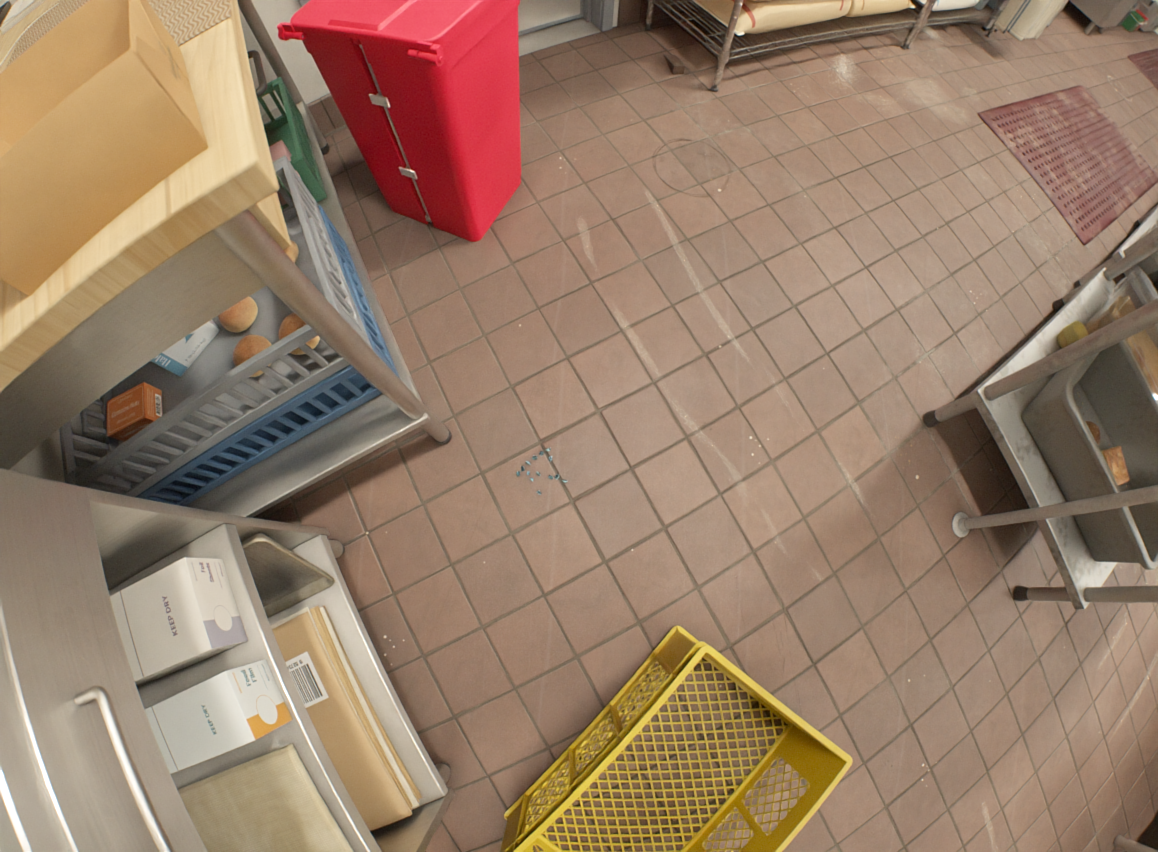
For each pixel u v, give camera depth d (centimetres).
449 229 130.0
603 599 105.1
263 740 55.2
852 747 92.9
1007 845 79.7
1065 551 80.9
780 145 141.7
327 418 90.9
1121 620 95.2
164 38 29.2
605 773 93.9
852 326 122.9
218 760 53.9
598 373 119.7
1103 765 82.4
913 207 135.4
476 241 130.9
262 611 62.6
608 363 120.4
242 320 79.2
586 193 135.4
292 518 110.5
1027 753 87.5
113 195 26.8
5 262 23.3
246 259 39.1
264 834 49.8
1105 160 149.6
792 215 133.3
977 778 87.2
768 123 144.7
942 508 108.3
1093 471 73.6
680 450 114.1
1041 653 95.5
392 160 108.9
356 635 89.1
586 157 139.5
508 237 131.3
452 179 106.1
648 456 113.9
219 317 78.1
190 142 28.3
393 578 106.7
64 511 34.1
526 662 101.4
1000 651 96.7
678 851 87.1
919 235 132.2
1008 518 88.7
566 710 98.3
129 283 30.3
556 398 118.1
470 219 120.8
